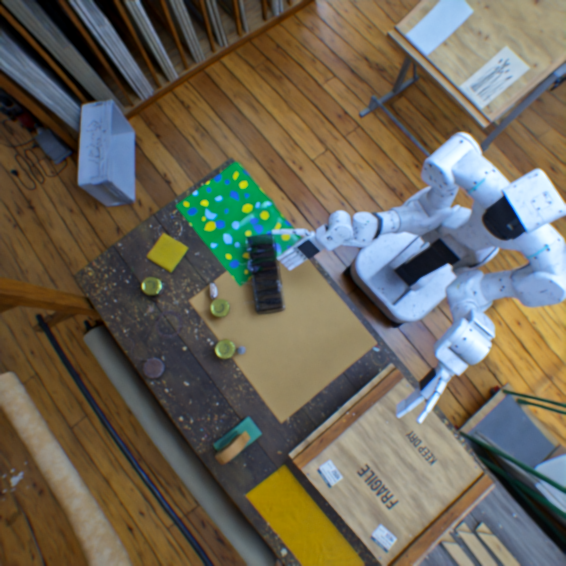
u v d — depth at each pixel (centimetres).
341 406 135.7
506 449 197.8
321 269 144.3
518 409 201.4
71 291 233.3
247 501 130.3
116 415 220.2
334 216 117.2
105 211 242.0
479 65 162.5
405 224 118.5
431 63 167.1
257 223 147.6
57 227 240.7
